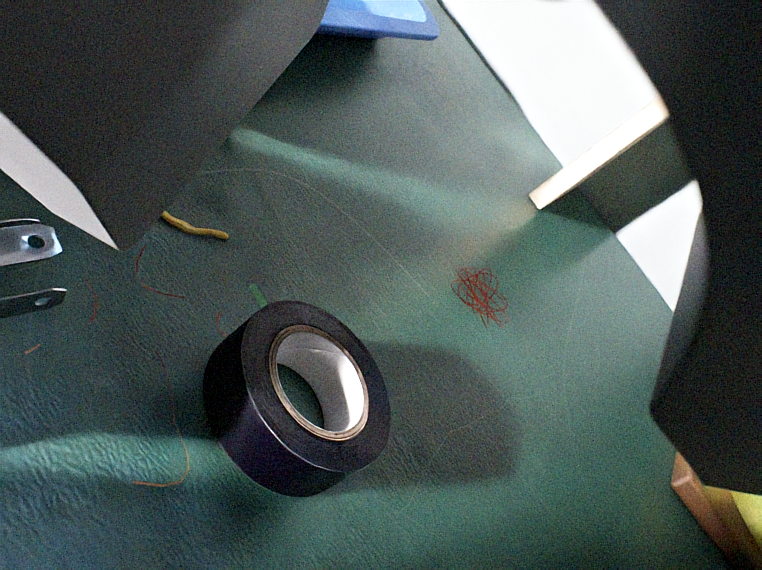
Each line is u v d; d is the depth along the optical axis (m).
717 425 0.056
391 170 0.357
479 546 0.236
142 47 0.075
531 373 0.339
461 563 0.225
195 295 0.209
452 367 0.290
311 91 0.343
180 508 0.166
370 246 0.298
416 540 0.216
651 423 0.415
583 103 0.606
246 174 0.263
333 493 0.203
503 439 0.286
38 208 0.186
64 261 0.182
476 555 0.233
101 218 0.083
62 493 0.148
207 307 0.209
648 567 0.312
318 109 0.337
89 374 0.169
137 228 0.096
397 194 0.346
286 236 0.259
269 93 0.312
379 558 0.201
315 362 0.216
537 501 0.278
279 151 0.290
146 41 0.076
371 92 0.397
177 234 0.218
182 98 0.086
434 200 0.374
